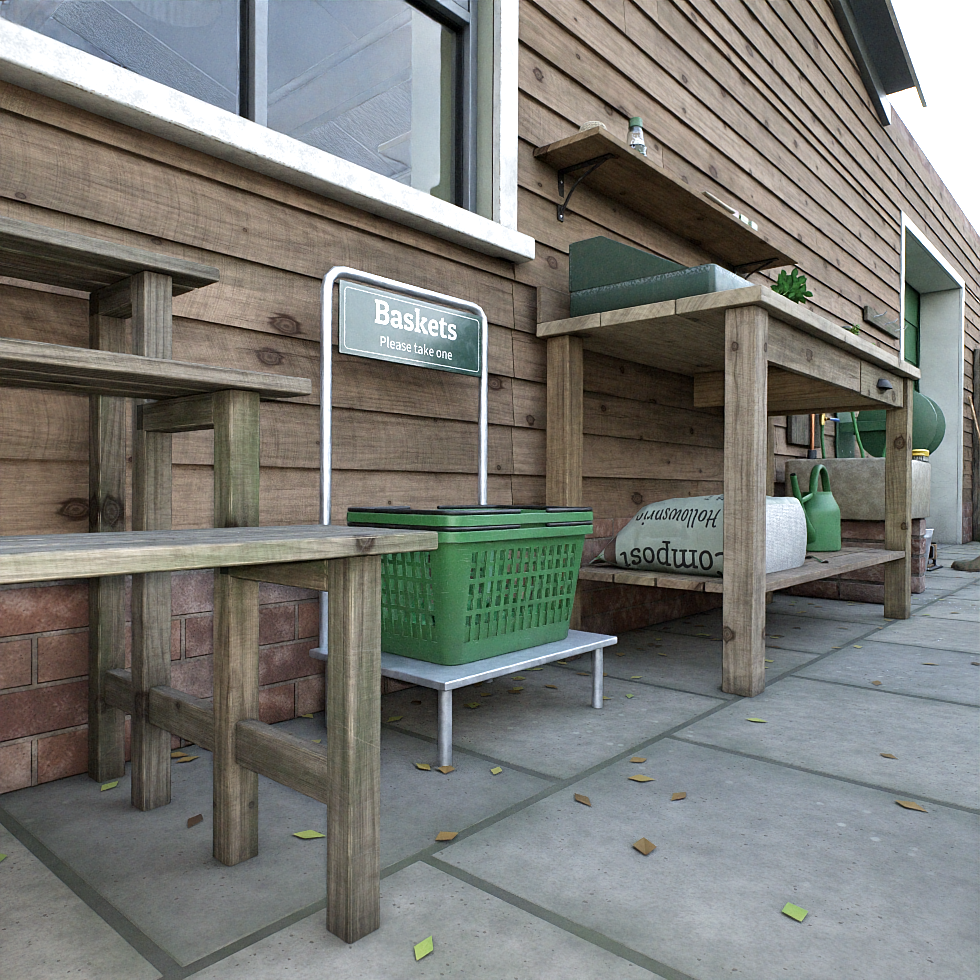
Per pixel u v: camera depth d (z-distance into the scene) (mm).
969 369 6762
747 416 1616
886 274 4635
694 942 736
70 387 876
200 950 718
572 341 1941
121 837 949
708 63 2768
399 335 1529
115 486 1137
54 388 886
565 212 2117
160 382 830
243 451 884
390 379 1632
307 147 1400
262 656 1390
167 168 1264
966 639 2268
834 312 3874
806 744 1314
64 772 1138
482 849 924
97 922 764
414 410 1679
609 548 1959
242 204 1367
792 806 1056
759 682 1638
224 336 1343
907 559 2622
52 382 848
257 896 814
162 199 1254
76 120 1152
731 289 1621
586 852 918
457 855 909
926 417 3663
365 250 1579
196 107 1237
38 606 1110
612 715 1478
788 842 948
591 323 1856
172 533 725
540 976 683
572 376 1942
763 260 2876
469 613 1274
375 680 748
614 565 2054
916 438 3691
